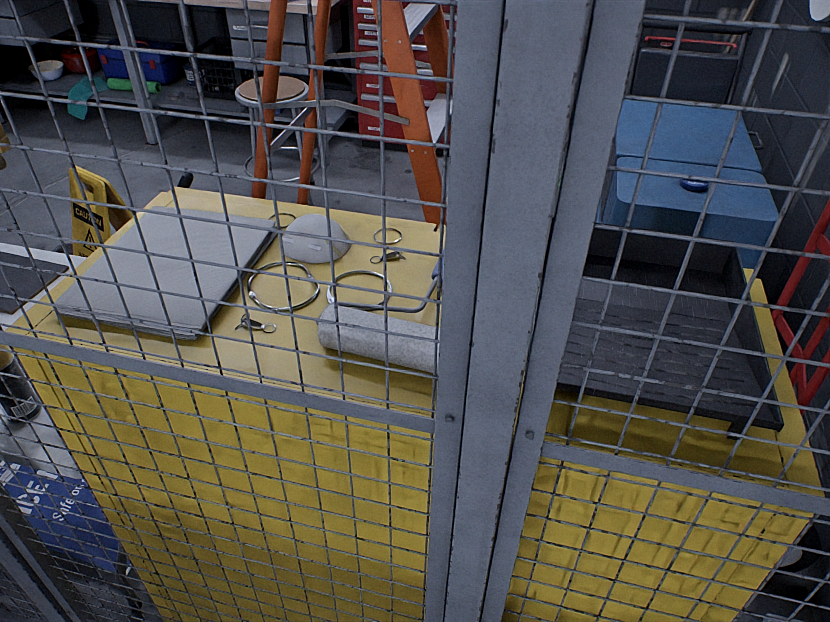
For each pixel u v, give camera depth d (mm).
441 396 637
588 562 894
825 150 2120
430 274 1011
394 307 901
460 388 623
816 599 1695
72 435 1037
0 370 1164
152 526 1187
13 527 1173
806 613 1704
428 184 1919
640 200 1948
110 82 4015
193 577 1292
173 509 977
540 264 493
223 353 867
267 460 938
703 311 940
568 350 820
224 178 3573
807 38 2458
